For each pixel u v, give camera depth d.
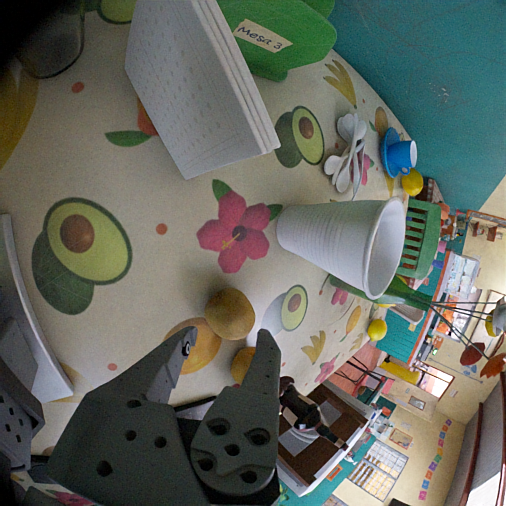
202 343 0.200
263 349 0.092
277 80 0.153
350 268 0.156
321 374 0.460
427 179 0.962
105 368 0.124
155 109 0.086
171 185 0.134
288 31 0.081
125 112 0.085
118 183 0.104
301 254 0.213
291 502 2.033
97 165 0.087
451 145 0.442
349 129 0.246
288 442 0.833
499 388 2.439
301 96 0.185
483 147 0.360
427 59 0.159
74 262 0.093
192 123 0.077
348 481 2.408
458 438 2.827
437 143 0.468
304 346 0.355
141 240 0.131
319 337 0.385
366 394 4.527
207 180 0.155
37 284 0.071
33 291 0.069
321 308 0.355
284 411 0.313
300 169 0.225
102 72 0.055
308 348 0.368
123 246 0.121
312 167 0.237
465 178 0.701
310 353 0.381
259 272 0.230
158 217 0.136
